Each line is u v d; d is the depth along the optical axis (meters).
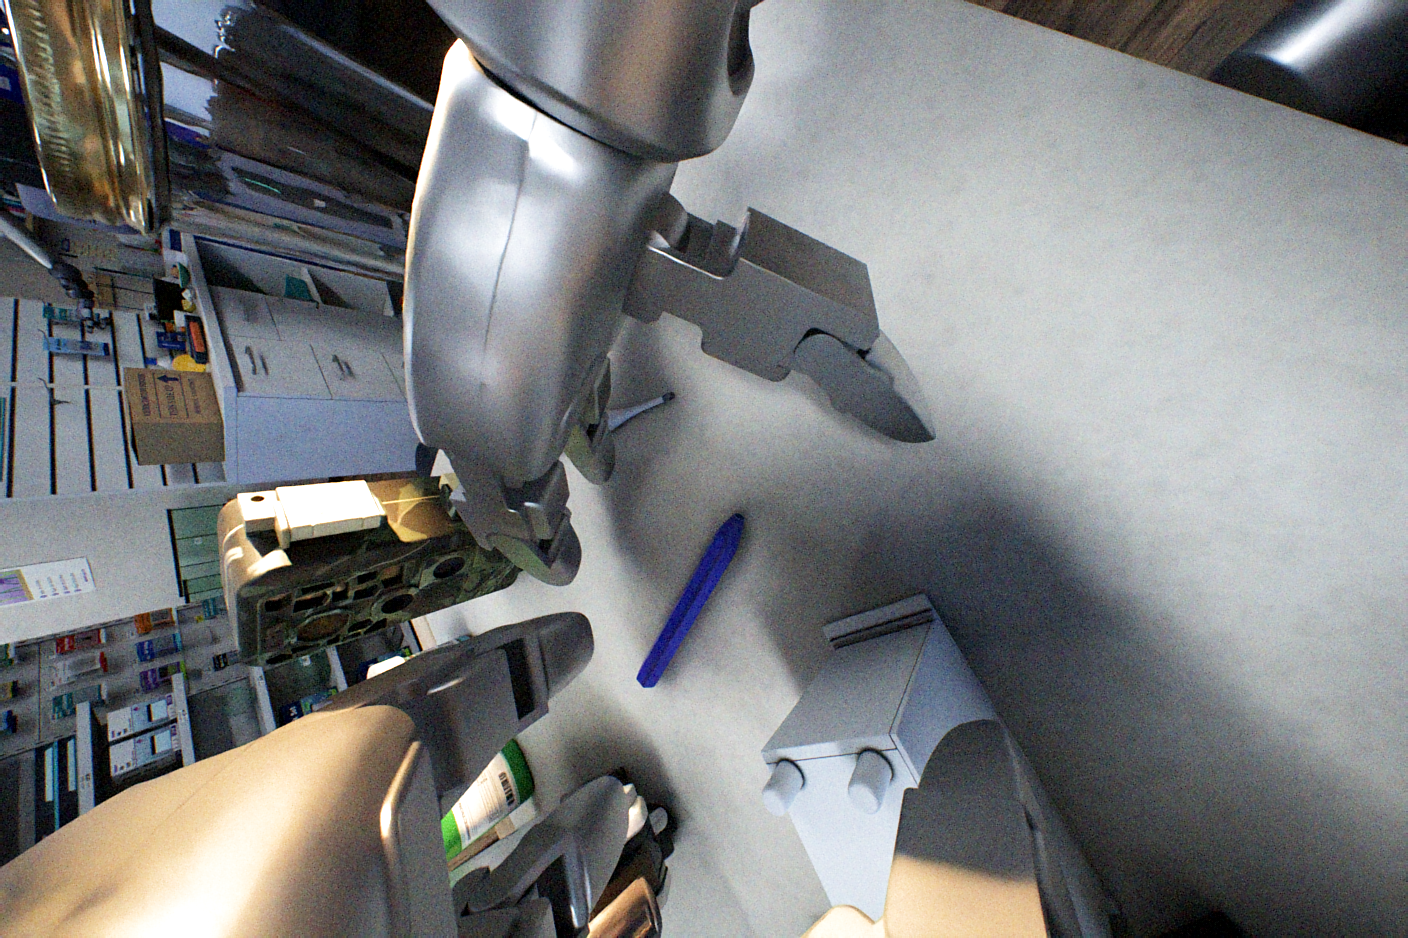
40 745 1.986
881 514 0.156
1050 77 0.118
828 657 0.175
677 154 0.061
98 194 0.122
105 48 0.107
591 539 0.265
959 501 0.141
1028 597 0.132
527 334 0.076
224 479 1.659
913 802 0.057
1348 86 0.197
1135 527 0.116
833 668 0.147
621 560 0.249
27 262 2.490
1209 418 0.106
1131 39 0.694
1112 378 0.116
